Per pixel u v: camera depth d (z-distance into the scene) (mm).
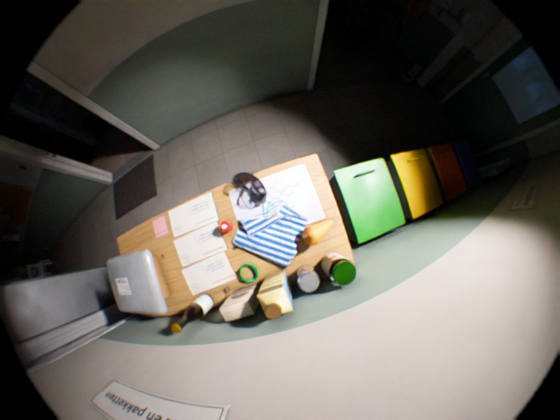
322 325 308
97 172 1135
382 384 119
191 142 1418
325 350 229
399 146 1417
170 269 583
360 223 751
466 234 348
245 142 1415
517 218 185
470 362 66
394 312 249
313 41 810
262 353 265
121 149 1425
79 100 331
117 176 1412
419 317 199
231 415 118
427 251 412
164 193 1401
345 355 200
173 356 274
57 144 769
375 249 676
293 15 548
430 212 853
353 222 752
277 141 1415
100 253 1376
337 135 1418
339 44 1479
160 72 648
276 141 1415
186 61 678
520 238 133
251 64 936
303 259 585
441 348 117
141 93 711
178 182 1404
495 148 873
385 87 1448
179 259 585
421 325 180
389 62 1472
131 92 642
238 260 585
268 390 166
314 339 270
